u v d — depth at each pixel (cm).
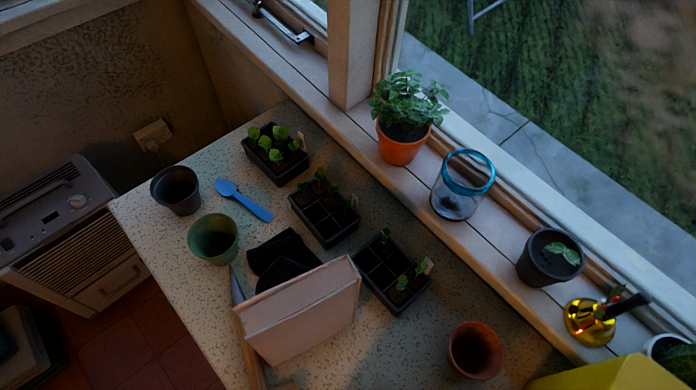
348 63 72.7
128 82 130.3
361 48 72.3
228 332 71.8
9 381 120.0
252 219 83.4
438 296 76.3
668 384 43.8
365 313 74.3
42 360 127.5
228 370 68.7
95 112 129.6
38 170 129.9
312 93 85.9
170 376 136.5
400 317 74.1
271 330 50.4
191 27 132.2
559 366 70.7
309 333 61.7
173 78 140.6
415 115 62.8
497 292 73.7
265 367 69.1
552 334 62.3
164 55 132.4
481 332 67.1
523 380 69.3
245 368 68.9
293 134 95.2
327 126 82.9
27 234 108.1
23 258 105.9
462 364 69.8
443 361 70.5
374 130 81.2
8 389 123.5
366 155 78.0
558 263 61.0
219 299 74.8
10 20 95.1
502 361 63.1
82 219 112.3
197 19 123.2
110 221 119.0
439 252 81.0
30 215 111.0
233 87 134.6
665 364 54.0
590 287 65.8
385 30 71.5
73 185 116.2
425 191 74.2
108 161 145.6
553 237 63.0
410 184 74.9
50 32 104.6
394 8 67.5
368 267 78.4
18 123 116.1
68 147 131.5
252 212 84.3
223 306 74.1
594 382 47.6
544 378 62.9
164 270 77.3
